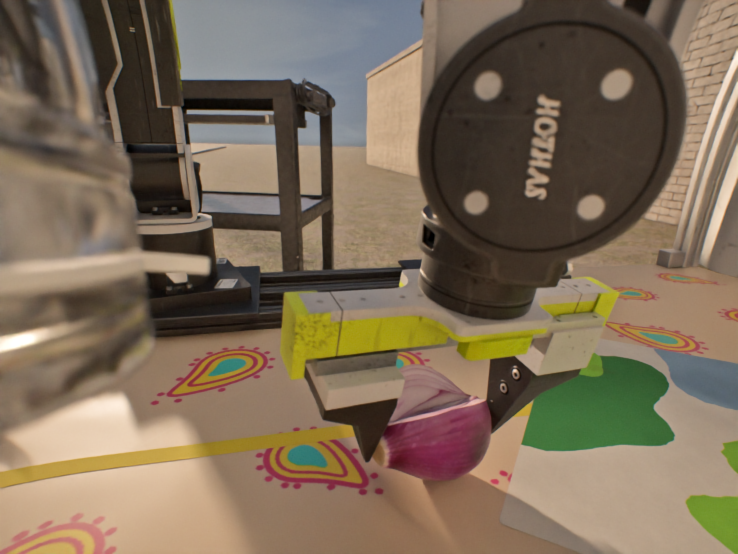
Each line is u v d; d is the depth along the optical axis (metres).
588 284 0.257
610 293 0.250
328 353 0.193
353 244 4.080
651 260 3.697
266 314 0.474
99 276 0.060
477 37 0.104
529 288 0.179
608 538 0.235
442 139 0.115
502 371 0.268
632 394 0.370
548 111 0.107
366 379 0.198
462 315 0.198
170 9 0.395
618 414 0.343
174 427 0.316
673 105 0.101
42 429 0.312
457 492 0.264
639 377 0.398
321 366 0.193
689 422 0.335
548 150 0.110
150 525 0.237
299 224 1.404
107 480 0.267
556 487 0.269
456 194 0.120
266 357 0.419
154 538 0.229
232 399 0.351
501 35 0.103
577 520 0.245
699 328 0.509
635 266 0.763
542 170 0.113
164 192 0.446
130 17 0.385
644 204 0.111
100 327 0.059
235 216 1.399
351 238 4.330
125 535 0.231
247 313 0.454
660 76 0.100
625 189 0.110
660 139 0.104
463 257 0.183
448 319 0.195
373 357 0.203
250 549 0.224
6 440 0.303
